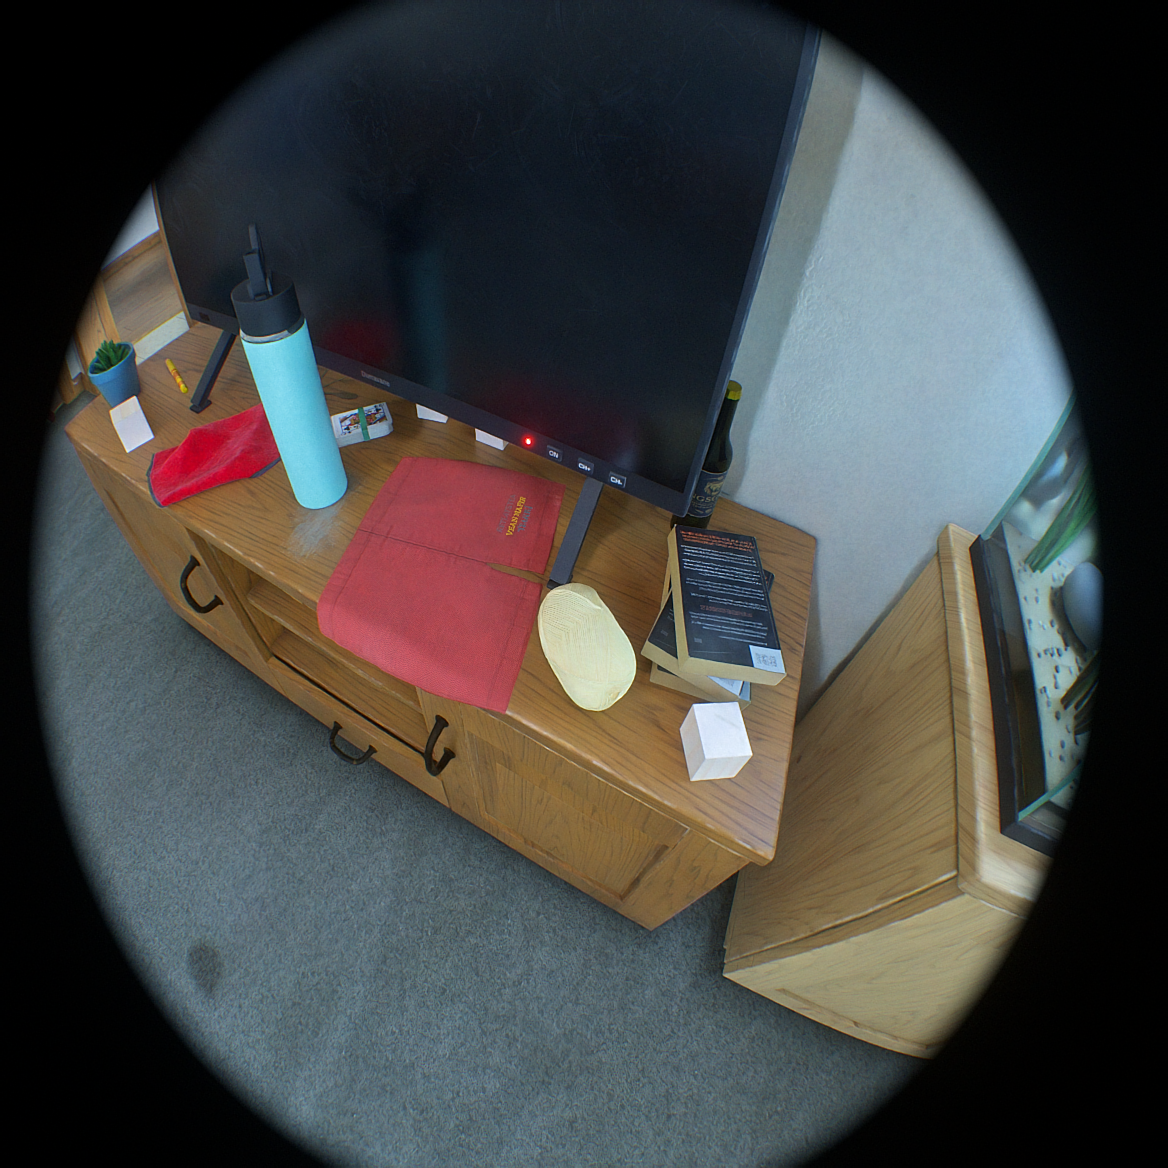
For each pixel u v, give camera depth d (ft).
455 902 2.921
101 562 4.080
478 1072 2.427
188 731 3.319
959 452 1.818
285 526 2.069
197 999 2.391
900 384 1.788
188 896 2.714
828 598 2.574
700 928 2.946
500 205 1.480
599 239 1.421
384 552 2.024
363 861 2.995
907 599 2.026
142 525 2.596
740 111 1.064
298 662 2.939
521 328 1.731
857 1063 2.503
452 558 2.038
